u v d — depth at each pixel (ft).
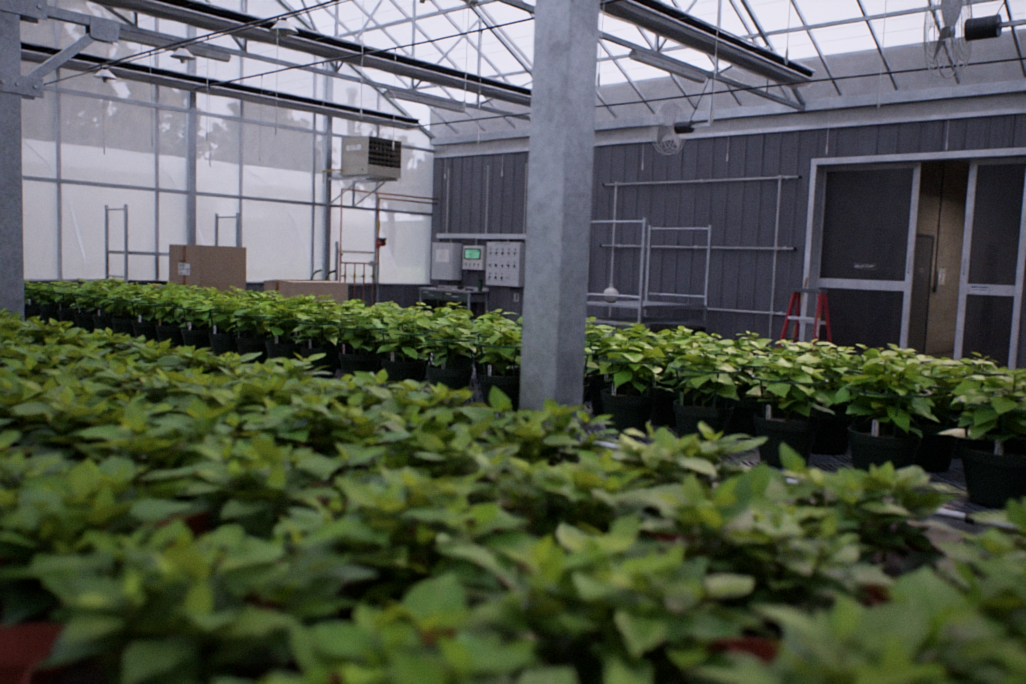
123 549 2.934
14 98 13.591
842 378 8.832
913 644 2.289
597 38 6.333
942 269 53.328
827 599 3.641
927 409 8.242
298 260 42.699
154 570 2.765
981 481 7.748
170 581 2.747
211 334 16.335
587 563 2.911
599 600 2.835
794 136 34.834
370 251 45.531
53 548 3.695
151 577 2.766
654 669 2.672
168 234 37.749
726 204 36.886
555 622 2.620
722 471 4.874
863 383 8.614
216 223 38.869
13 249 13.770
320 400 5.672
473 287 46.854
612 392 10.377
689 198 38.079
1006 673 2.332
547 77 6.251
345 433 5.347
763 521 3.480
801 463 4.537
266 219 41.200
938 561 4.107
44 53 31.722
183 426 4.912
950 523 7.604
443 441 4.997
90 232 35.341
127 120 36.032
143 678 2.527
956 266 55.782
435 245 47.754
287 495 4.119
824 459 9.544
